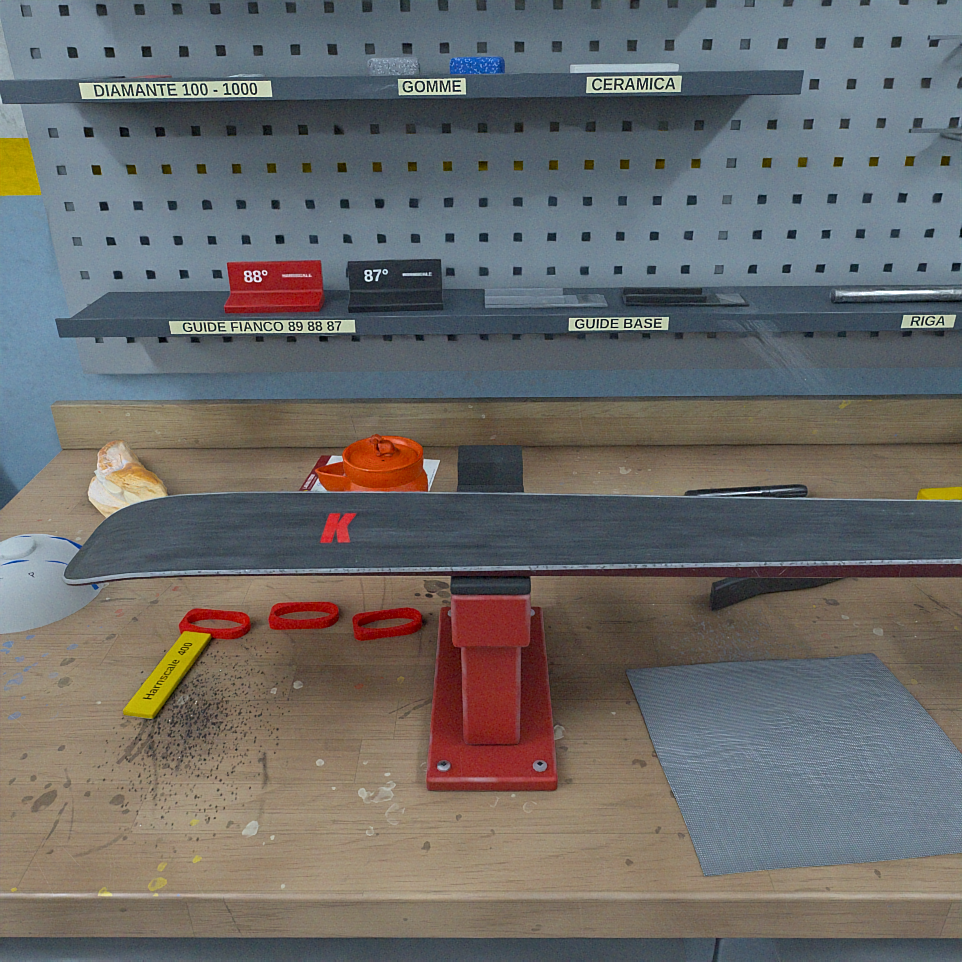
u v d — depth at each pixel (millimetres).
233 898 522
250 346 1026
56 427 1074
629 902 520
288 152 926
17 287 1012
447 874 533
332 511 593
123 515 608
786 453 1054
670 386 1061
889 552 544
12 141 938
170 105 906
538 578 820
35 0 863
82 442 1083
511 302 915
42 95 780
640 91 774
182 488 991
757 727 640
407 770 609
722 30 869
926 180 933
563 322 872
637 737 634
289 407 1059
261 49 895
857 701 663
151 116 911
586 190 941
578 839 555
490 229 961
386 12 865
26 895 524
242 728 647
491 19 867
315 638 743
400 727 646
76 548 810
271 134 933
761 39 872
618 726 645
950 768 603
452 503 602
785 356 1025
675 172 932
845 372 1051
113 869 539
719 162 926
